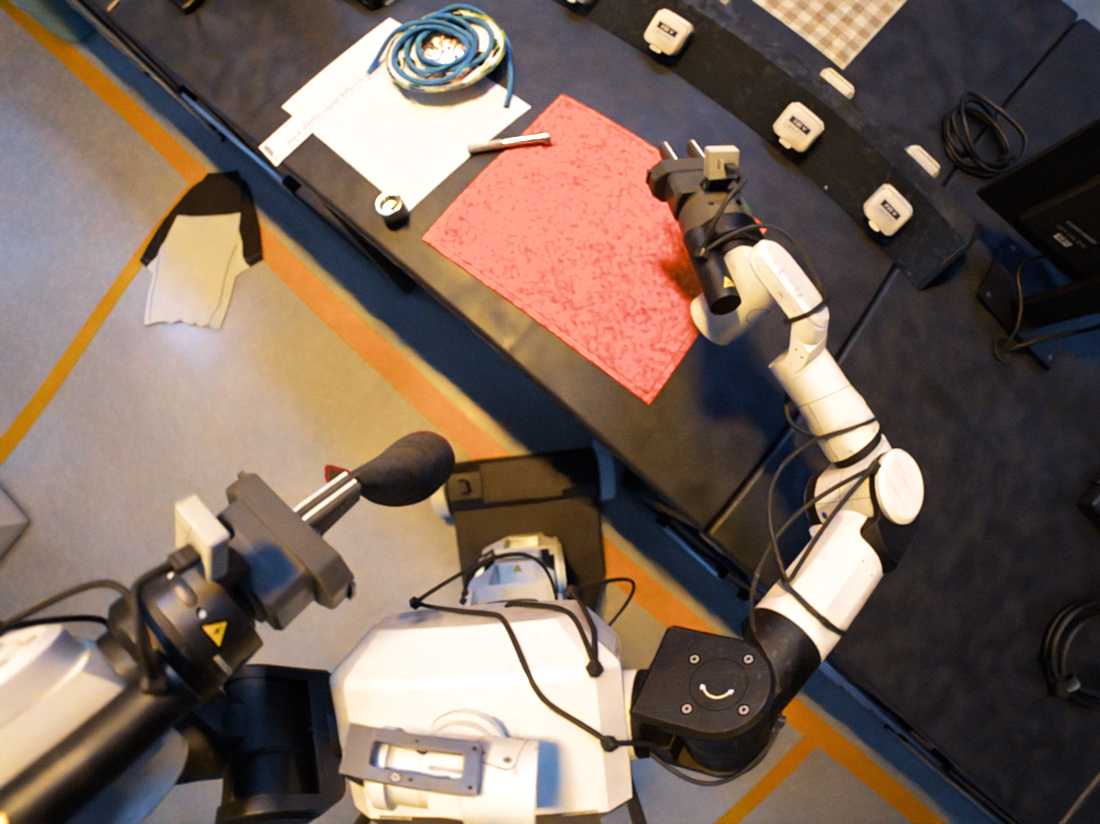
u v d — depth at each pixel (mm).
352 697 374
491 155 802
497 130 804
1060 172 600
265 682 405
